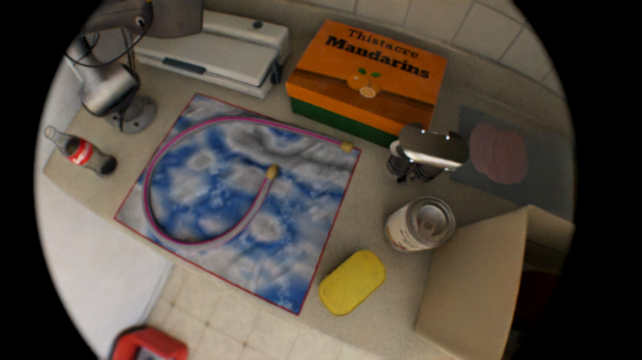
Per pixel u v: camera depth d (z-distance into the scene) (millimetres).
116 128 528
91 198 469
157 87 564
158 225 437
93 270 772
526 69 431
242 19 520
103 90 414
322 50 462
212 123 506
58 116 505
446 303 317
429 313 350
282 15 564
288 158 487
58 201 577
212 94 549
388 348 368
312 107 475
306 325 385
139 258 1010
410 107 412
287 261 420
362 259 343
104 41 550
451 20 427
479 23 404
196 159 492
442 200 339
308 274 412
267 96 542
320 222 441
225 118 505
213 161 489
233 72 486
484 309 237
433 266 397
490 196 450
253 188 467
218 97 545
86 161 412
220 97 545
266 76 503
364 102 417
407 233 336
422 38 478
